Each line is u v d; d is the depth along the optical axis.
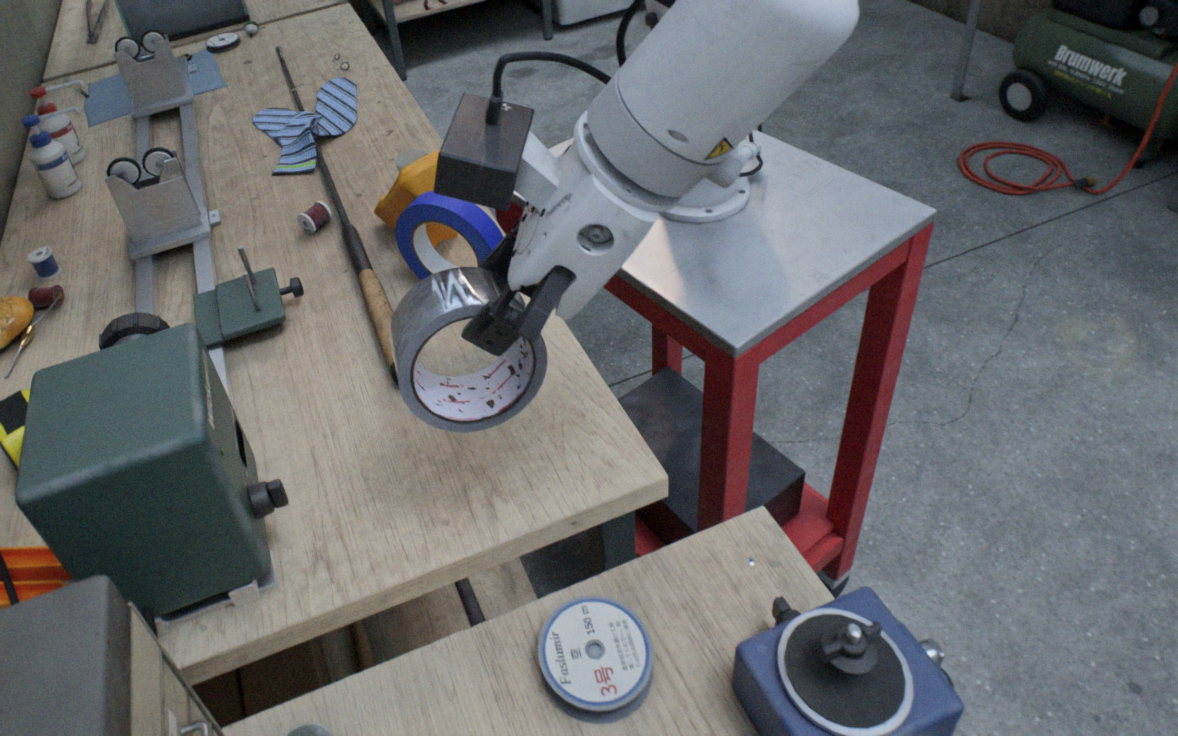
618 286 0.916
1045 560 1.343
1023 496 1.440
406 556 0.639
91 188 1.196
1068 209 2.034
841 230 0.887
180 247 1.036
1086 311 1.760
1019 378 1.645
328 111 1.278
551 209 0.480
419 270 0.884
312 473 0.718
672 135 0.418
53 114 1.136
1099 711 1.155
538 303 0.479
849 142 2.414
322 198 1.082
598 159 0.454
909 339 1.771
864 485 1.152
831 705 0.500
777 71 0.382
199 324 0.866
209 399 0.577
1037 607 1.285
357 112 1.269
